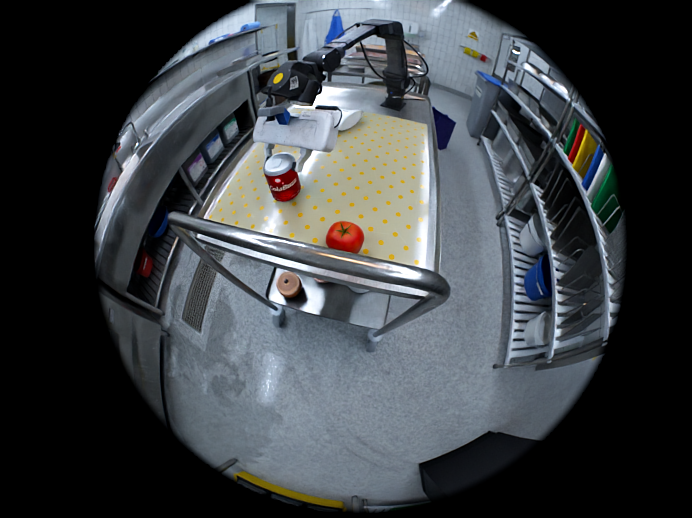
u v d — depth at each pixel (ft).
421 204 1.479
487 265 4.286
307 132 1.077
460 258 4.334
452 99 8.750
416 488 1.516
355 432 2.633
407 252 1.305
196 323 3.636
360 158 1.664
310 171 1.575
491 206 5.108
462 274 4.168
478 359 3.325
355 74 2.795
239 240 0.770
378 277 0.745
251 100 4.963
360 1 4.003
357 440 2.531
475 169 5.773
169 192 4.459
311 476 1.811
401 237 1.349
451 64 7.437
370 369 3.286
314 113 1.029
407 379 3.201
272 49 7.661
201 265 3.940
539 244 3.347
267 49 7.566
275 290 3.015
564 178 2.149
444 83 8.964
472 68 7.047
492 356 3.327
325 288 3.084
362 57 2.369
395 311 3.793
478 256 4.378
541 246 3.310
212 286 3.735
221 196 1.452
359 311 2.959
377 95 2.365
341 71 3.008
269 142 1.191
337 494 1.438
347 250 1.141
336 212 1.409
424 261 1.283
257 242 0.764
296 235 1.320
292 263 1.245
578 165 1.556
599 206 1.127
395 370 3.285
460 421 2.644
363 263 0.746
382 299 3.052
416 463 2.115
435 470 1.583
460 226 4.710
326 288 3.085
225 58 3.663
